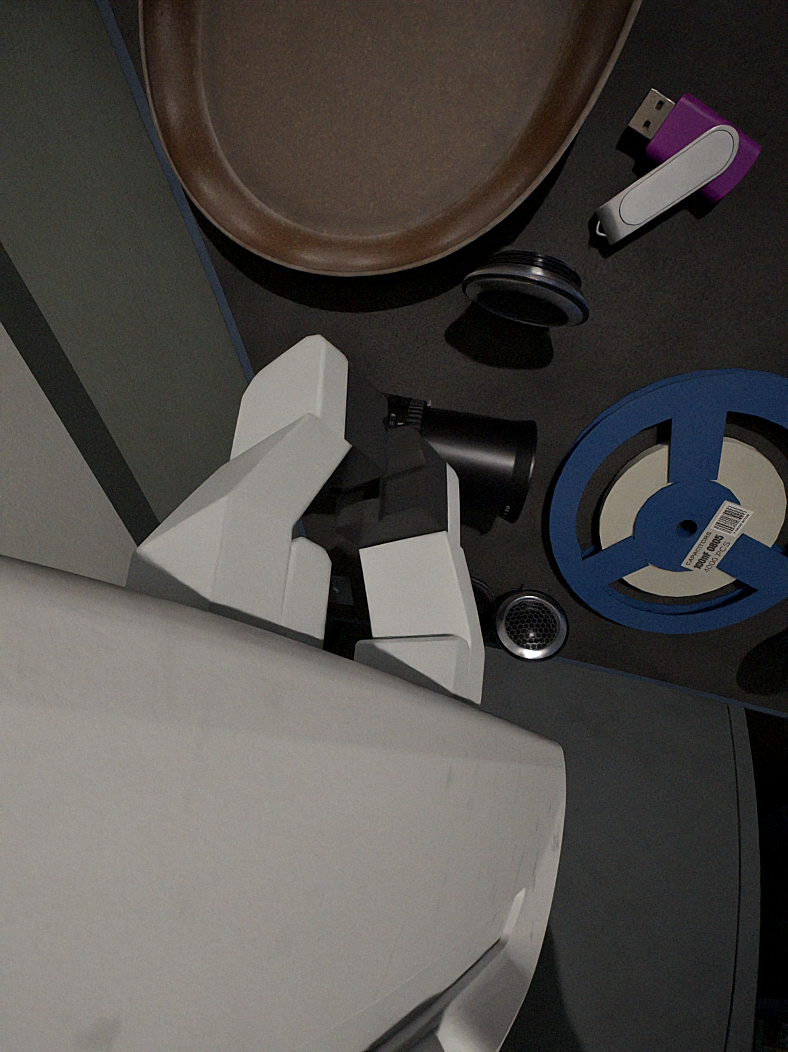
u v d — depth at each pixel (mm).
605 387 136
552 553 234
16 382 150
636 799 254
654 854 226
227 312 211
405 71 70
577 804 277
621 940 207
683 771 244
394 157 98
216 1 64
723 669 197
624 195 70
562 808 95
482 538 260
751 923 164
